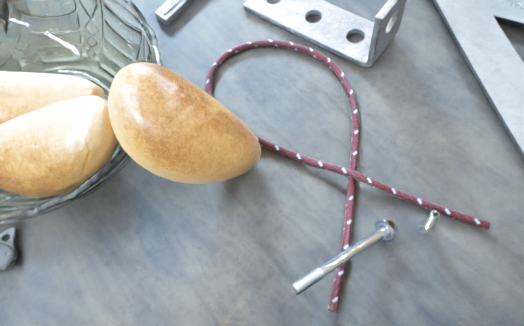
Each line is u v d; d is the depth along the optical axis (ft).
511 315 1.028
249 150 1.098
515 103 1.207
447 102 1.260
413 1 1.413
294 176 1.218
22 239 1.228
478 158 1.184
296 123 1.285
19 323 1.138
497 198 1.137
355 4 1.435
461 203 1.140
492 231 1.105
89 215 1.236
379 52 1.294
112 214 1.230
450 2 1.350
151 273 1.151
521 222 1.108
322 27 1.388
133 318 1.110
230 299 1.103
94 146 1.005
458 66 1.302
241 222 1.181
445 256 1.092
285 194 1.200
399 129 1.242
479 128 1.218
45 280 1.175
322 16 1.405
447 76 1.293
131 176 1.272
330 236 1.140
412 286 1.072
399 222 1.136
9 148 1.061
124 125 0.969
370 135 1.244
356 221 1.149
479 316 1.033
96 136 0.998
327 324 1.056
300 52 1.385
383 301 1.064
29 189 1.089
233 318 1.084
